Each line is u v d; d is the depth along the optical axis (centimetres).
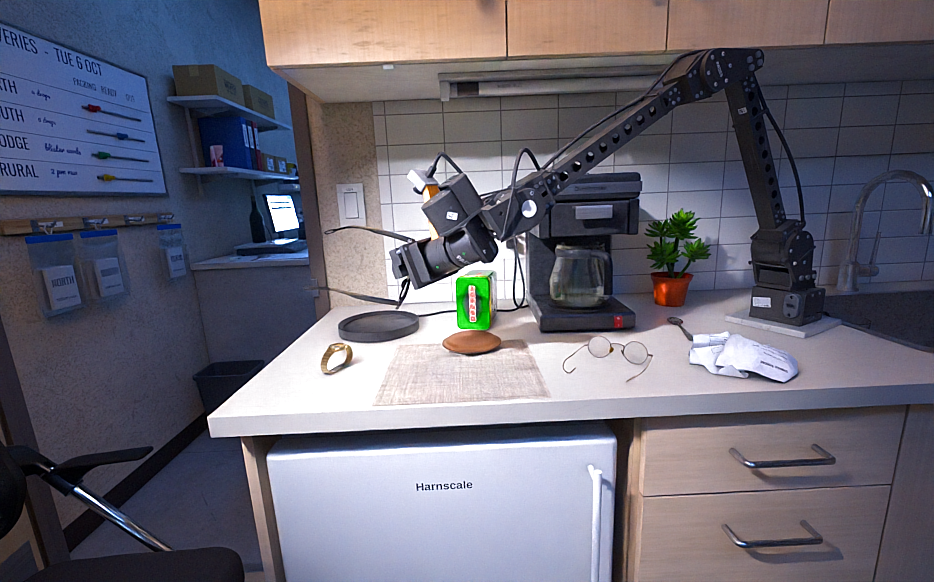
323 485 66.1
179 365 218.0
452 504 67.3
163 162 212.8
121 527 92.0
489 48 78.8
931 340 112.1
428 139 110.9
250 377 223.6
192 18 241.8
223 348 241.6
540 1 77.3
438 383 67.1
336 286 119.5
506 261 118.2
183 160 228.4
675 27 78.7
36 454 89.8
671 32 78.9
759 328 86.9
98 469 168.1
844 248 119.3
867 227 118.1
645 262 119.0
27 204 145.1
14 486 82.6
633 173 82.1
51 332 151.5
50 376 150.4
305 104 108.2
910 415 64.4
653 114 70.5
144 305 196.0
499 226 58.4
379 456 65.2
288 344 241.8
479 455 65.5
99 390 170.1
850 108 111.3
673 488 66.3
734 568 69.8
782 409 61.0
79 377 161.6
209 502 178.0
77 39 167.2
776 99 110.5
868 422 64.5
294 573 69.5
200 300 235.4
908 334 111.8
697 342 70.9
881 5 78.6
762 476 66.2
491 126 110.5
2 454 82.1
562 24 78.2
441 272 64.2
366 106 109.6
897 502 67.7
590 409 60.4
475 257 59.6
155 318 202.6
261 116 263.2
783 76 101.4
